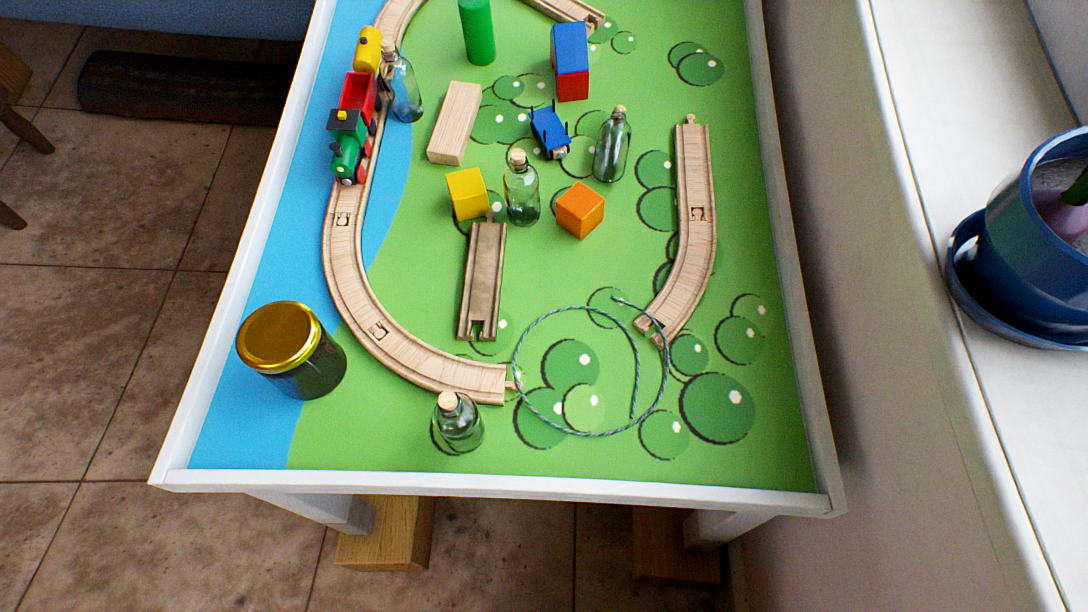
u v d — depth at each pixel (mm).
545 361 601
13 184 1481
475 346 612
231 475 537
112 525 1113
